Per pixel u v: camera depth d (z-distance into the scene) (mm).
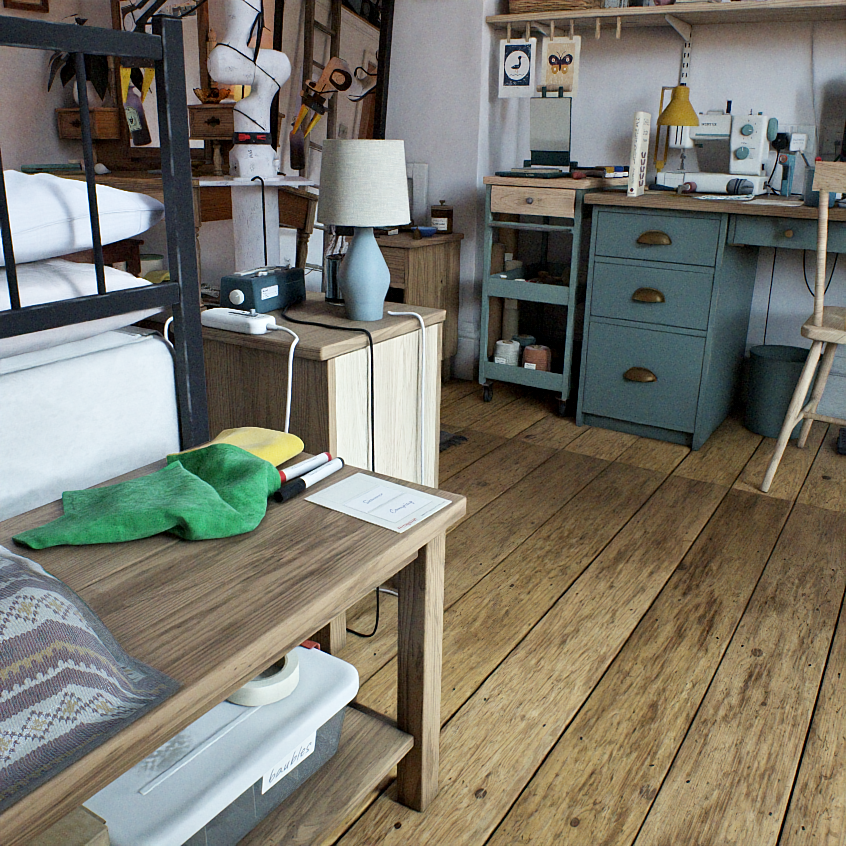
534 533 1924
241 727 919
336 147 1293
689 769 1196
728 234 2256
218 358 1371
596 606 1624
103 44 1016
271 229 2565
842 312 2259
